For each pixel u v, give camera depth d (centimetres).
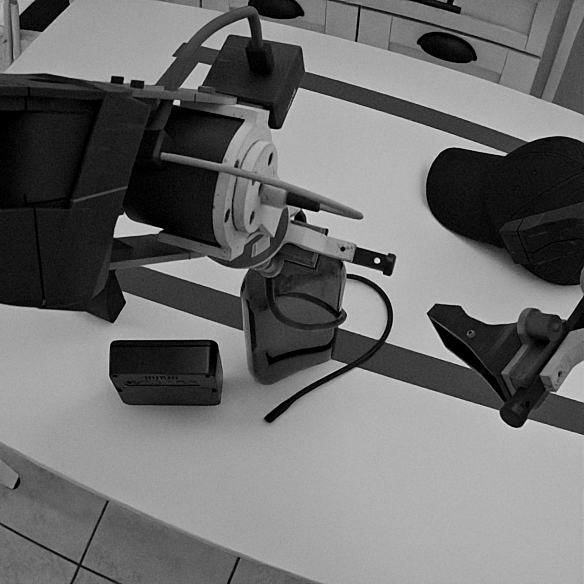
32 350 69.8
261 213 30.0
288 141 86.3
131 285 74.4
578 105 107.2
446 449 65.2
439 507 62.1
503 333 31.1
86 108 20.9
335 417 66.9
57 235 21.5
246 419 66.6
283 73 32.3
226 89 32.2
